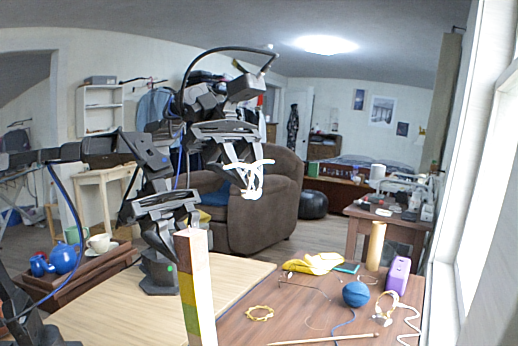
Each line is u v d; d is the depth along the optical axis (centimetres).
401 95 488.4
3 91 184.7
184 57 266.5
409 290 96.6
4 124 267.7
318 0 163.6
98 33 148.9
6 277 36.6
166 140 65.4
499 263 21.0
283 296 84.0
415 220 130.0
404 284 88.6
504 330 17.7
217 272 93.2
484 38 68.0
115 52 180.1
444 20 171.3
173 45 240.6
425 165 244.0
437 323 78.4
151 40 209.5
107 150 36.4
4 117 259.5
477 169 95.0
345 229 352.1
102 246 98.8
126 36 178.9
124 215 38.9
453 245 112.6
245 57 346.8
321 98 523.7
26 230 311.4
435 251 116.4
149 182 41.8
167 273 79.1
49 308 86.2
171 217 69.6
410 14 173.3
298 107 516.0
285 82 506.8
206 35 234.0
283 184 240.7
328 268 100.5
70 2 81.9
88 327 63.7
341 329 74.5
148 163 39.7
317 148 543.2
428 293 96.8
